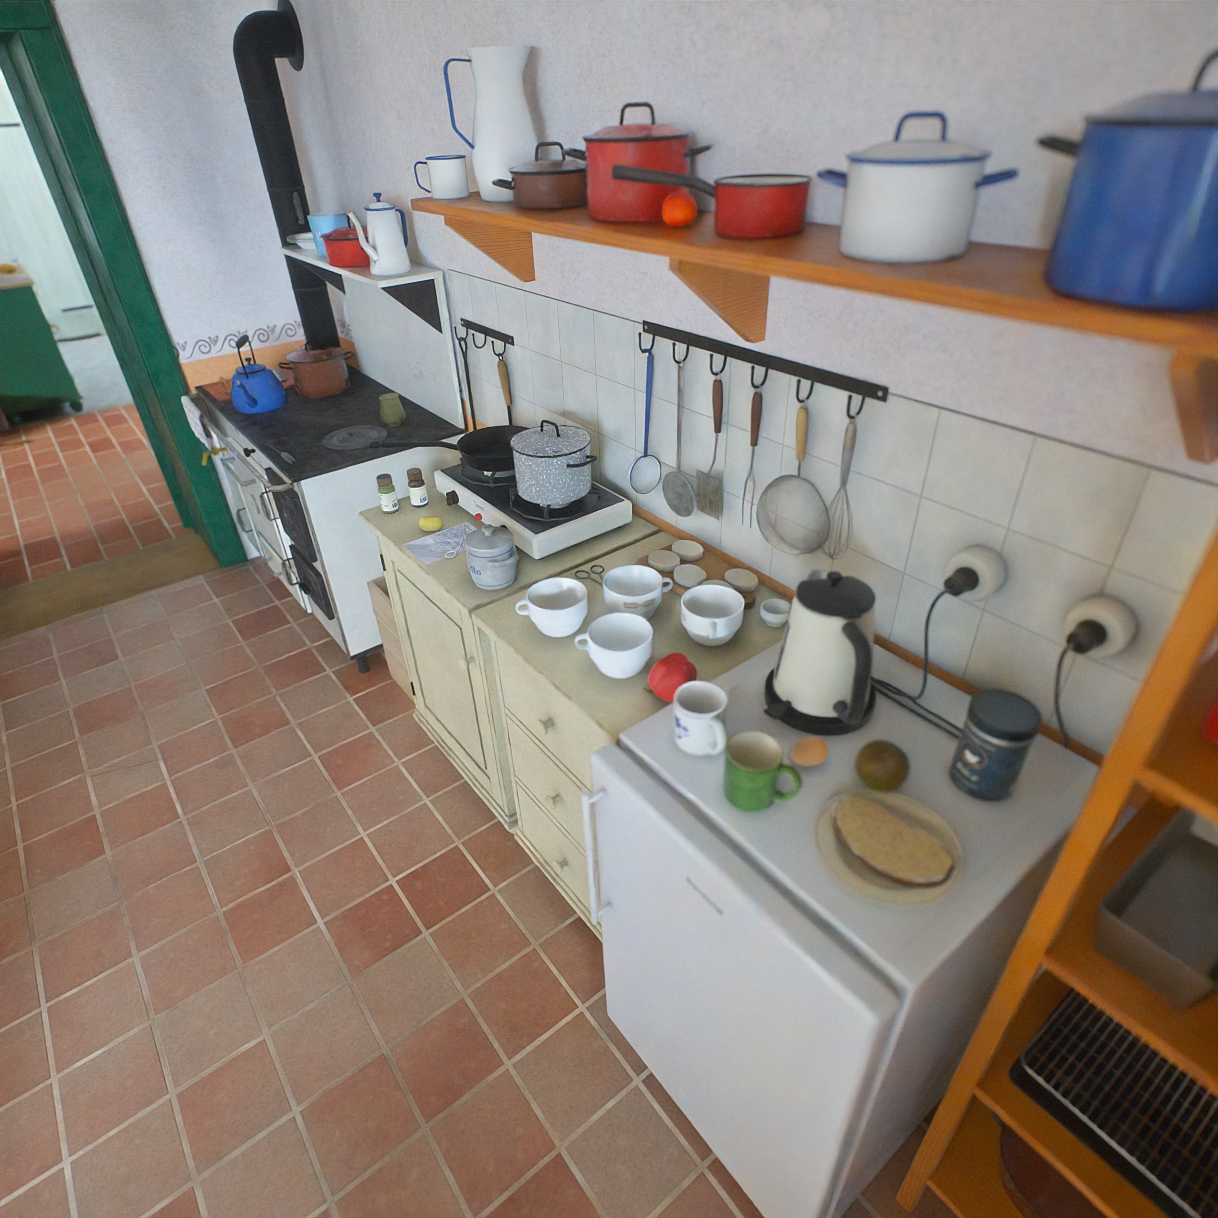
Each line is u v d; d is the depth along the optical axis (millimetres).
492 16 1676
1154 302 709
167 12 2507
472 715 1947
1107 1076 1106
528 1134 1515
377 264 2196
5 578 3405
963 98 992
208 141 2721
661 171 1150
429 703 2247
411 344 2584
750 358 1434
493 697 1790
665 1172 1453
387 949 1855
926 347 1160
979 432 1135
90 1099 1597
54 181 2879
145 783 2340
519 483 1769
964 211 907
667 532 1873
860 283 912
